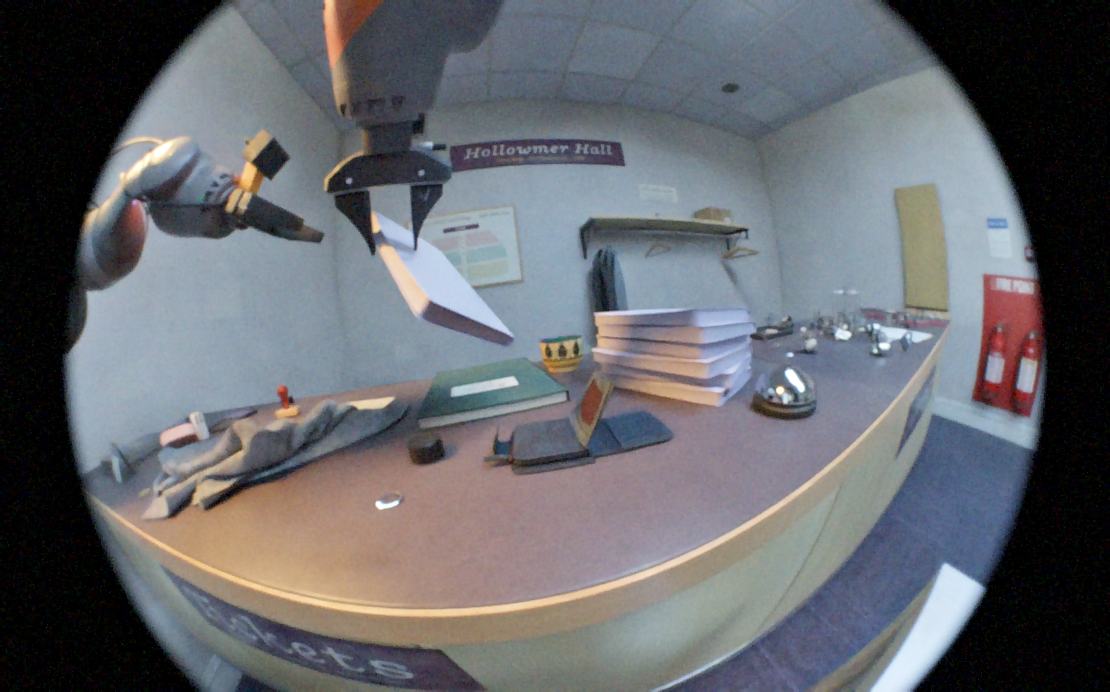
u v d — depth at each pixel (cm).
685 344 32.9
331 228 169.8
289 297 122.6
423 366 212.2
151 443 18.7
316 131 120.4
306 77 77.4
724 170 232.0
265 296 100.3
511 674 19.0
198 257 50.6
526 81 159.2
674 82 156.0
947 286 69.8
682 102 184.8
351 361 198.7
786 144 191.9
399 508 19.1
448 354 214.7
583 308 229.2
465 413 36.8
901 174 82.5
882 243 128.9
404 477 23.8
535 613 11.0
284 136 88.3
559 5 80.4
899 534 45.0
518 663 18.4
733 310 34.1
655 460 23.0
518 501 20.0
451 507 19.5
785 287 265.3
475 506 19.6
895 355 31.6
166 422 33.9
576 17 91.8
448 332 211.9
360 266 187.5
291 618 8.4
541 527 17.0
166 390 36.0
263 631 11.8
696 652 27.7
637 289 235.3
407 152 20.2
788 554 25.0
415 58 12.1
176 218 11.1
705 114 199.0
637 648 21.8
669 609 20.5
